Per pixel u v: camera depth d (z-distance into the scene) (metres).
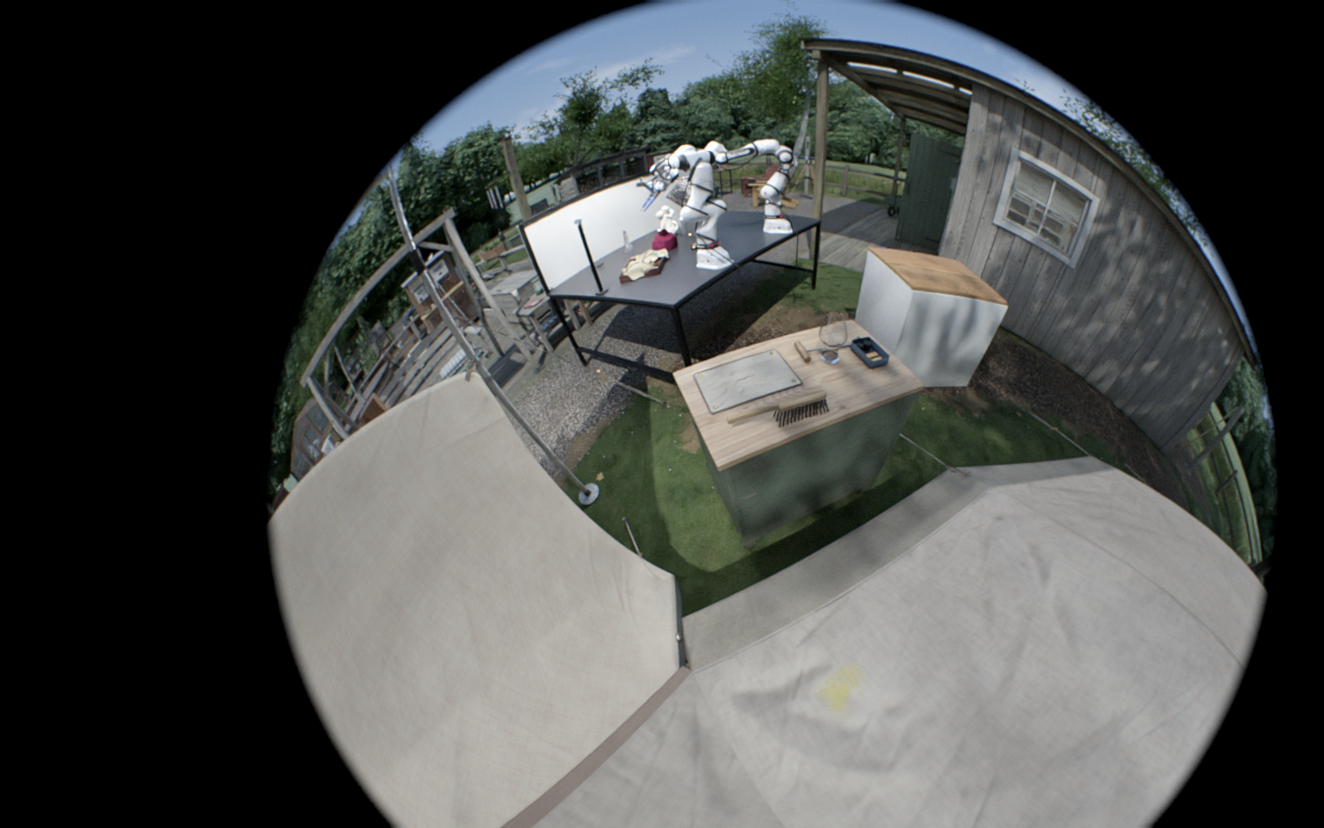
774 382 0.958
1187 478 1.686
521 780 0.251
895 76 0.887
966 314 1.456
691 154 0.875
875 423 1.034
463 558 0.509
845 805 0.354
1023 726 0.347
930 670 0.556
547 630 0.617
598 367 2.192
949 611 0.664
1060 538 0.657
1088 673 0.341
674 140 23.485
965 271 1.545
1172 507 0.576
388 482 0.330
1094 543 0.566
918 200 2.989
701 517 1.582
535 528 0.782
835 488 1.359
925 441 1.800
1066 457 1.765
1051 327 2.157
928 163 2.354
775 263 2.586
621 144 21.943
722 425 0.883
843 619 0.763
